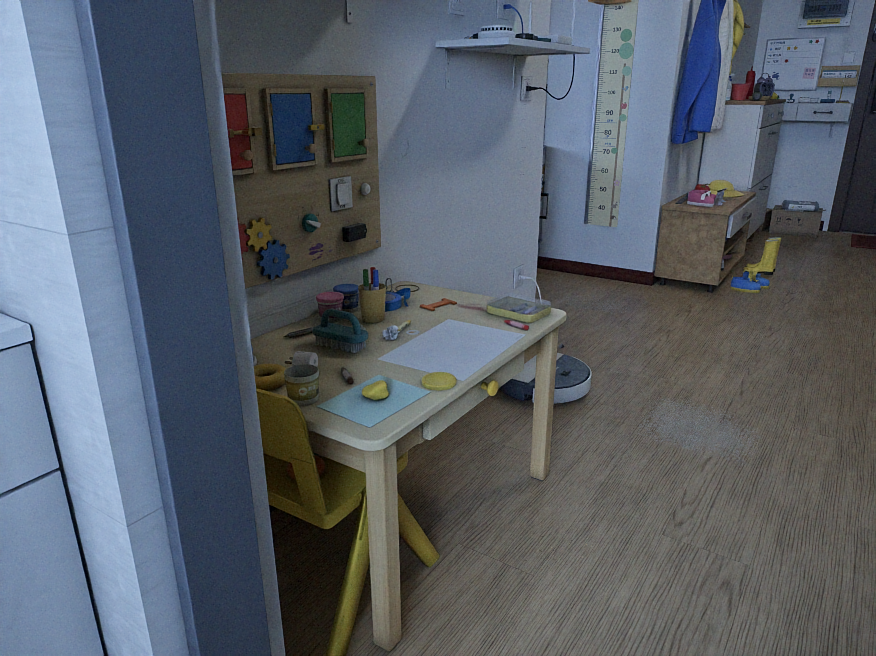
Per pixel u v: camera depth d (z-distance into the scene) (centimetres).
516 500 169.3
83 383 61.3
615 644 125.2
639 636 127.0
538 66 243.2
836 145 469.9
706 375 242.8
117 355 60.8
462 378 126.9
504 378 146.5
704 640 126.1
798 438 198.8
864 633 127.5
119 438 62.6
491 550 150.9
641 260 354.0
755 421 209.0
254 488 79.3
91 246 56.8
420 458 188.8
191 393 65.9
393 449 110.5
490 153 225.5
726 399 223.9
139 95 55.5
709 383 236.2
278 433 112.2
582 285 355.1
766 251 369.9
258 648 82.1
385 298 173.1
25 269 61.2
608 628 129.0
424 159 193.3
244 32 132.4
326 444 117.3
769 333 284.2
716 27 309.2
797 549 150.9
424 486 175.4
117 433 62.3
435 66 189.1
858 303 323.4
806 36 461.2
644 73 325.5
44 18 50.3
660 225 343.8
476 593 138.1
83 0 50.8
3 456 64.0
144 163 57.0
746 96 427.0
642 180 341.3
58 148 53.0
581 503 168.0
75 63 52.8
